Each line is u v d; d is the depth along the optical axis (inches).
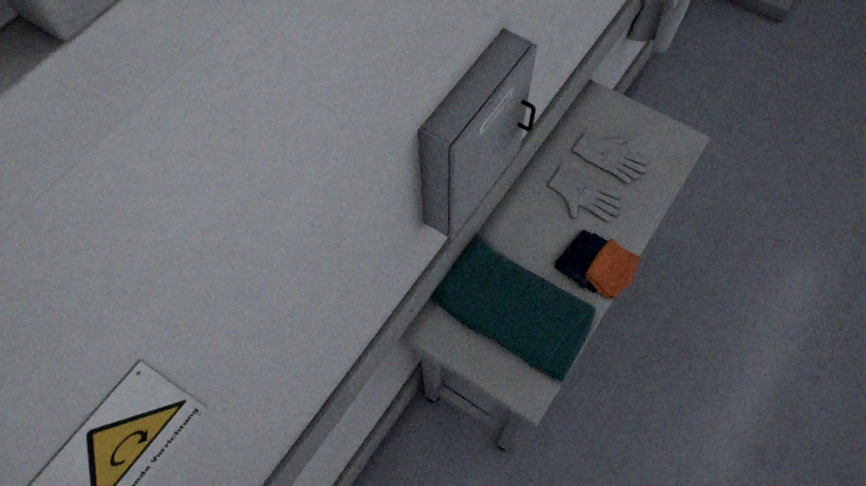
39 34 18.17
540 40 62.53
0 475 28.27
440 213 57.04
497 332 72.34
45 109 18.48
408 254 61.96
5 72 17.60
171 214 29.08
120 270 28.09
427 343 72.95
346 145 39.88
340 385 64.35
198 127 27.63
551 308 73.48
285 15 28.68
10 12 18.38
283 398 53.30
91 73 19.17
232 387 43.88
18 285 23.72
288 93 31.91
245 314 40.05
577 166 82.54
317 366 56.36
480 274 75.57
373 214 49.33
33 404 27.74
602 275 75.18
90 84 19.34
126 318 30.18
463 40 46.80
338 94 35.97
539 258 77.12
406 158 49.16
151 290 30.70
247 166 32.15
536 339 71.90
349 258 49.80
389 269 59.42
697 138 83.89
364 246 51.17
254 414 49.72
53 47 17.94
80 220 24.67
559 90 79.55
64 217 23.93
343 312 54.90
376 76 38.60
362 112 39.44
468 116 48.55
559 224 79.01
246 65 28.20
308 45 31.27
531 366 71.48
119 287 28.62
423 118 47.96
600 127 85.05
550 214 79.65
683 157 82.69
